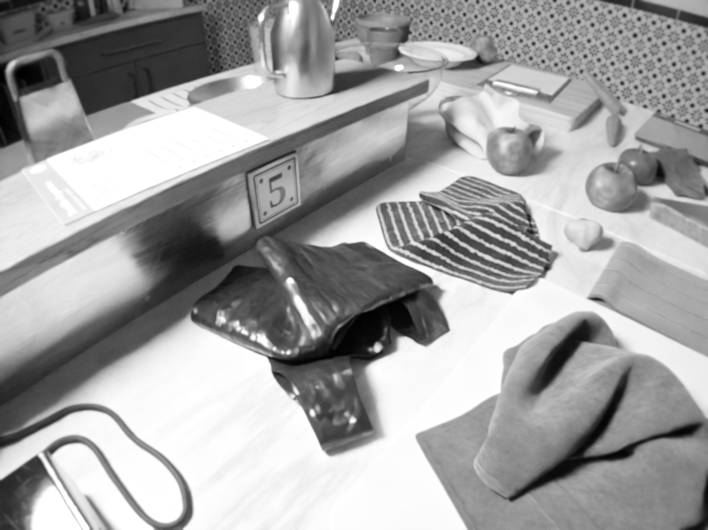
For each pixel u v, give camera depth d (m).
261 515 0.297
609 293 0.460
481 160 0.729
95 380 0.380
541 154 0.757
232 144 0.439
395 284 0.428
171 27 2.104
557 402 0.314
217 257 0.496
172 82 2.253
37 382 0.373
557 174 0.700
